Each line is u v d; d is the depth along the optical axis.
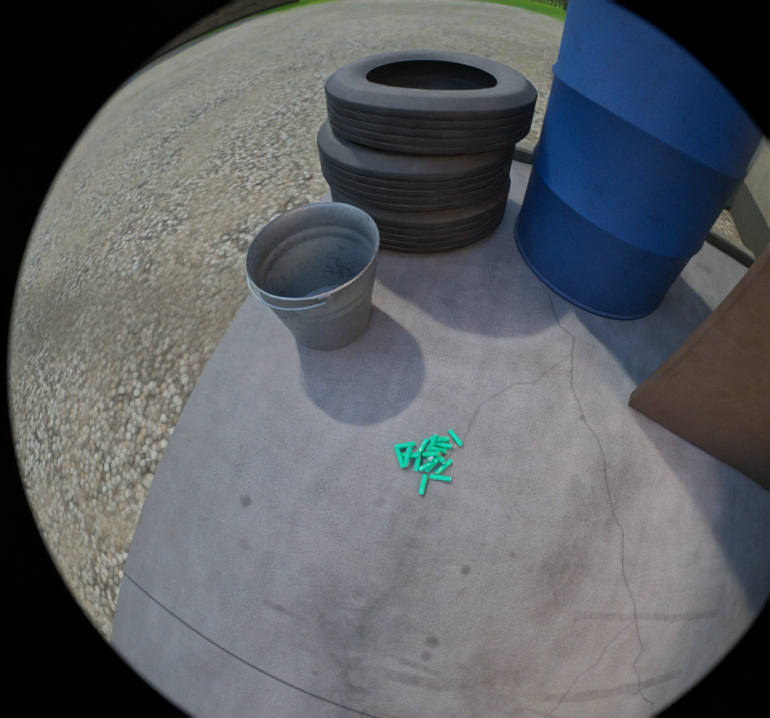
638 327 1.015
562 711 0.537
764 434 0.623
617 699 0.534
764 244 1.110
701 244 0.783
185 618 0.608
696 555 0.704
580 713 0.528
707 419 0.730
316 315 0.750
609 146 0.613
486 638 0.647
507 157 0.872
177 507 0.738
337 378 0.911
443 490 0.799
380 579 0.706
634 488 0.799
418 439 0.850
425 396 0.897
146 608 0.596
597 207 0.753
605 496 0.793
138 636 0.548
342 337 0.892
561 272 0.987
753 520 0.728
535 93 0.753
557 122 0.707
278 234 0.825
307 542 0.734
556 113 0.697
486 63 0.826
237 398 0.876
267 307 1.001
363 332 0.970
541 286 1.062
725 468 0.812
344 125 0.762
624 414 0.888
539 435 0.861
